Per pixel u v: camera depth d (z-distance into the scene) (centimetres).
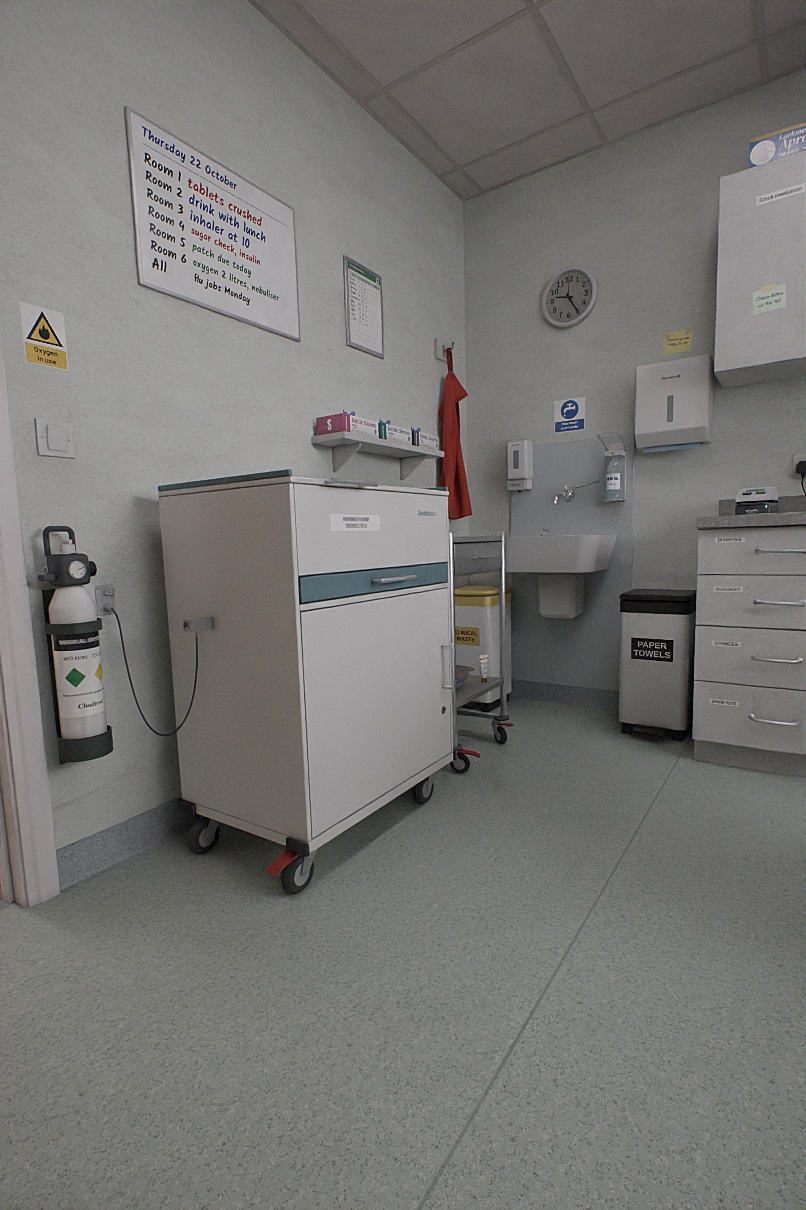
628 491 274.0
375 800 163.0
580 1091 92.3
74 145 146.6
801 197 204.0
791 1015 105.5
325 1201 78.0
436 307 287.1
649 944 124.8
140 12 159.1
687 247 250.6
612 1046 100.2
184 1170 82.5
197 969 121.5
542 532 299.1
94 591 155.5
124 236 158.1
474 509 320.0
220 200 181.1
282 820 145.1
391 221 254.6
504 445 306.3
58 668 140.5
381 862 159.8
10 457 136.4
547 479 294.6
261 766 147.1
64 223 145.5
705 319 250.0
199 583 152.4
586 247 273.0
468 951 124.3
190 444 177.5
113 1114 90.9
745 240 214.3
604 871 152.2
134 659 165.6
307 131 211.6
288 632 136.4
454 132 252.5
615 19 199.4
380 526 159.3
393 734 168.5
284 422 208.4
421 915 136.7
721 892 141.9
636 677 249.7
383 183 248.9
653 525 270.7
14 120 135.7
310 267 215.7
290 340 209.1
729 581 205.3
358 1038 103.4
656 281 258.6
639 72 222.7
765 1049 98.8
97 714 144.6
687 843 164.6
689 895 141.1
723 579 206.3
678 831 171.4
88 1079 97.1
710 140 241.7
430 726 185.1
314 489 137.6
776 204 208.1
